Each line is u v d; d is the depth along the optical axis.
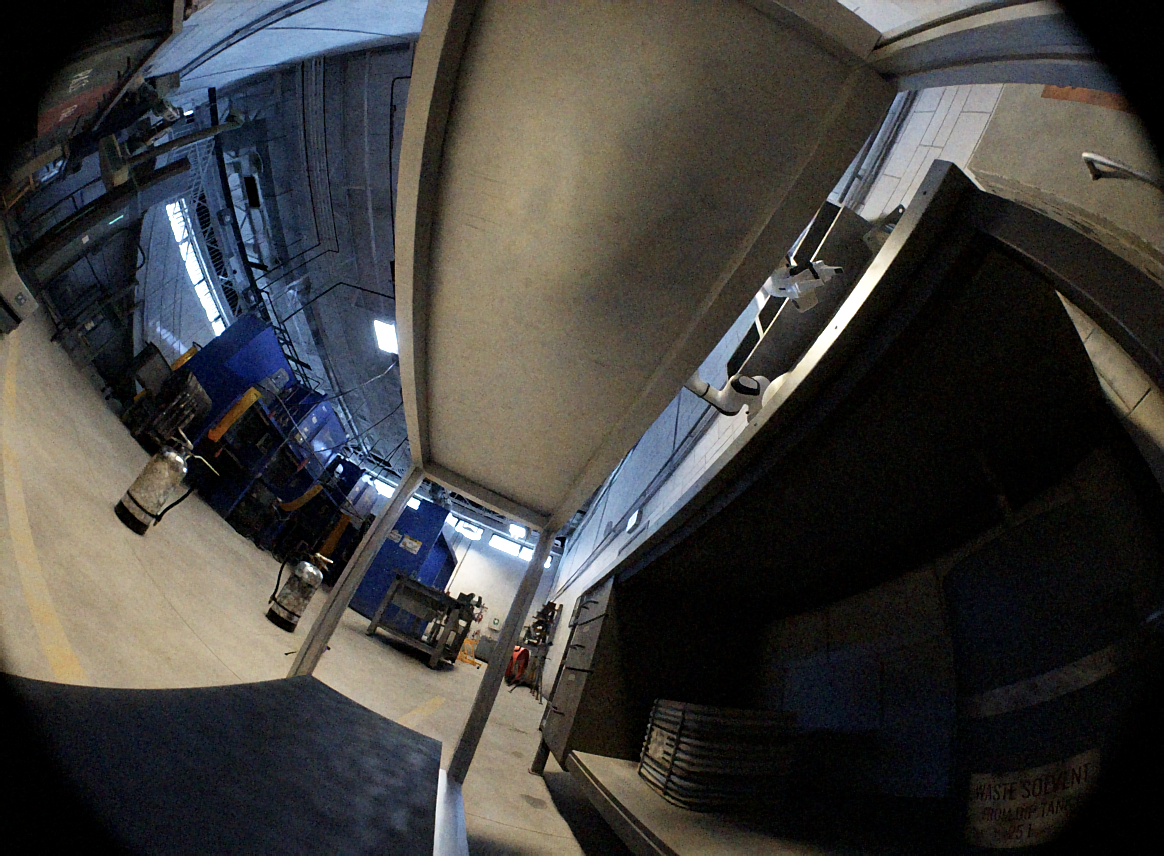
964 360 0.286
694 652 0.973
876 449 0.446
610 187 0.302
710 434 2.597
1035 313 0.186
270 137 3.277
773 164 0.235
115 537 0.414
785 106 0.191
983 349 0.262
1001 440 0.322
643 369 0.462
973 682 0.155
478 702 0.551
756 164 0.242
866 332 0.332
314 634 0.502
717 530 0.749
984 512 0.398
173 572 0.655
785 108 0.193
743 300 0.314
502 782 0.715
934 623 0.449
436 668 3.026
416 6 1.343
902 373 0.345
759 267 0.284
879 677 0.516
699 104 0.217
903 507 0.513
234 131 3.035
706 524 0.650
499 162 0.305
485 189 0.332
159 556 0.643
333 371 8.344
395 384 9.721
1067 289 0.075
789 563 0.785
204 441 3.557
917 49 0.061
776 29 0.139
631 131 0.254
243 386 3.543
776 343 1.596
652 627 1.012
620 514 4.967
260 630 0.910
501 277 0.416
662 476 3.536
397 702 1.148
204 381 3.341
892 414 0.392
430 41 0.181
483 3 0.167
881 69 0.108
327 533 7.331
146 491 0.653
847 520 0.593
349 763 0.198
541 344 0.481
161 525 0.918
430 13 0.157
